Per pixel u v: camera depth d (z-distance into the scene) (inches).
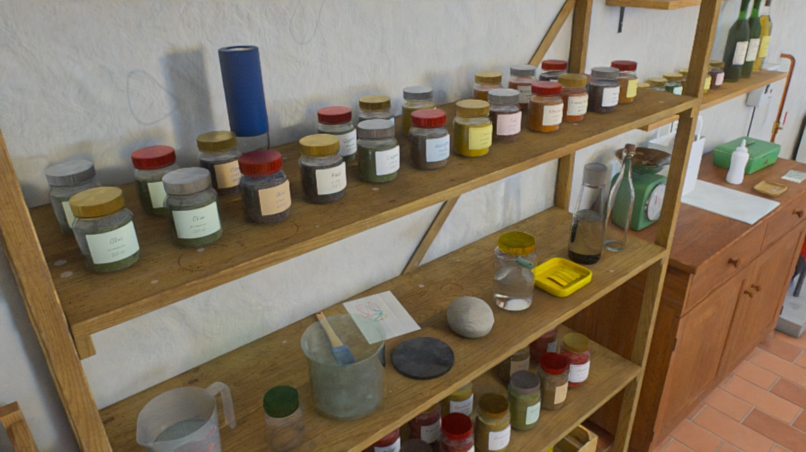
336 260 54.41
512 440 62.03
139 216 34.64
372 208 34.91
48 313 24.08
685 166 60.28
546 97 48.05
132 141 39.00
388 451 57.35
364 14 47.32
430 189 37.34
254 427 41.93
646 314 69.16
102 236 27.54
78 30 34.76
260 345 50.48
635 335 77.27
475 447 61.30
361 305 55.65
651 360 76.47
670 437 89.45
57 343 24.73
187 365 47.66
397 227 58.21
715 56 91.52
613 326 79.71
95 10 34.98
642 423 80.88
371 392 44.95
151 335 44.67
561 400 65.27
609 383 69.54
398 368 46.86
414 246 60.83
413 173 39.94
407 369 46.73
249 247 30.81
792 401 95.52
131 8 36.22
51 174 30.83
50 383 40.83
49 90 34.83
